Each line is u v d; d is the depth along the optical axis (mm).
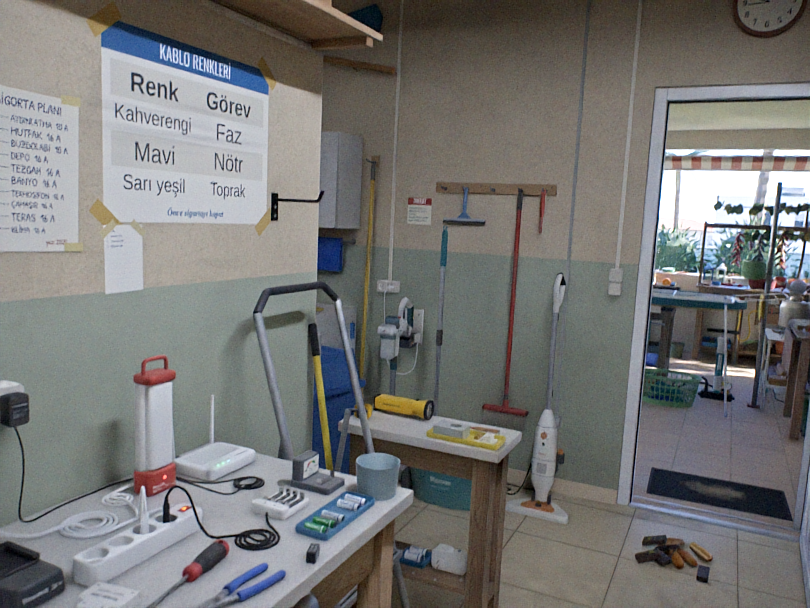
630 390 3530
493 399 3844
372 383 4179
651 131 3377
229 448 1682
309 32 1946
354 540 1310
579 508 3537
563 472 3710
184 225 1652
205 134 1685
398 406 2356
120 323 1506
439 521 3310
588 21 3405
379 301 4100
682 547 3154
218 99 1714
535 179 3614
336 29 1900
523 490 3739
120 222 1478
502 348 3790
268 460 1695
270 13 1775
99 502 1415
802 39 3031
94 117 1393
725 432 4983
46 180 1309
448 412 3975
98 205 1422
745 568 2988
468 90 3725
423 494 3518
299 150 2051
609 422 3574
